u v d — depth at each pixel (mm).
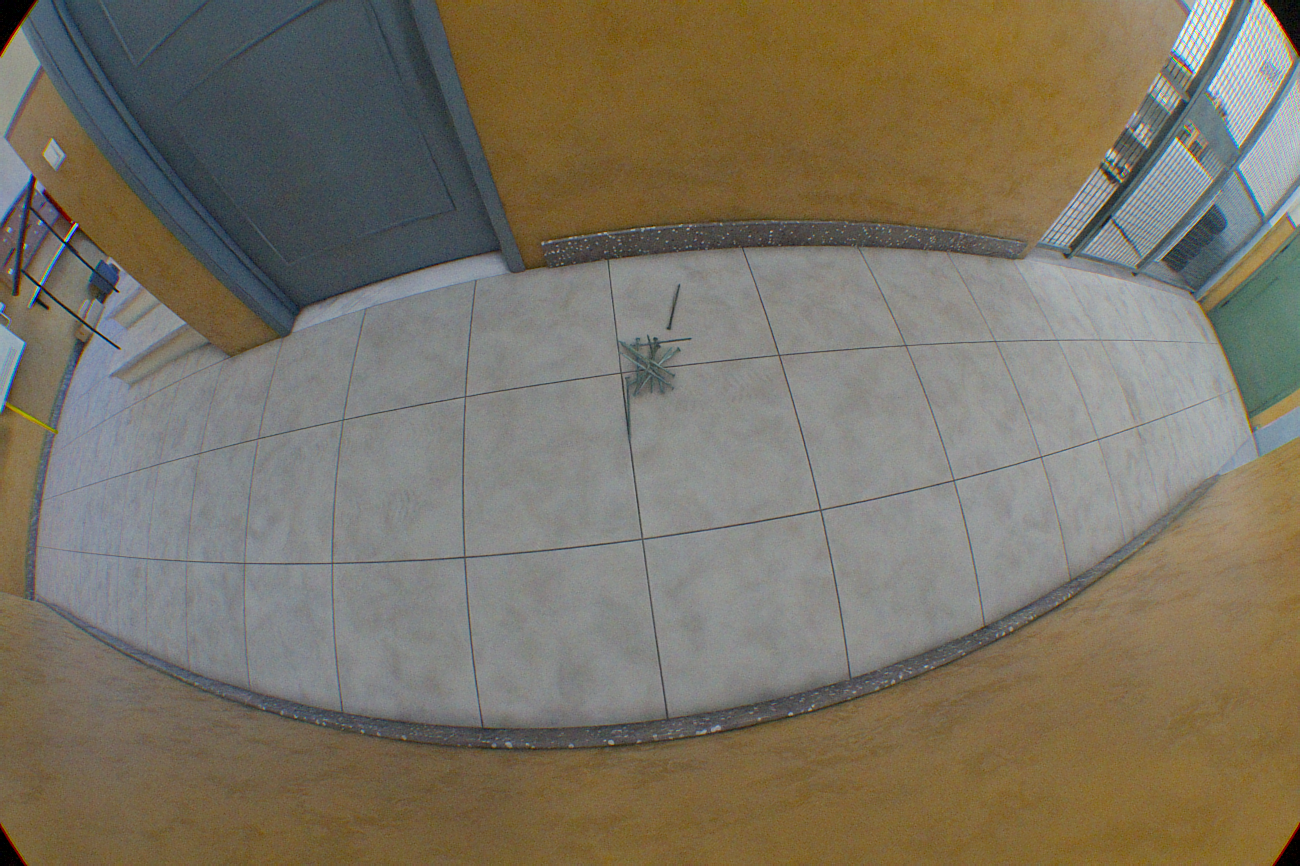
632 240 1090
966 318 1080
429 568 855
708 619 816
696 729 652
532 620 818
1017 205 944
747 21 535
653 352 1024
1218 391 1004
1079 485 875
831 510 888
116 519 863
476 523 892
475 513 900
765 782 418
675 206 1006
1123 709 201
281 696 715
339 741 554
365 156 745
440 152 810
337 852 216
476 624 813
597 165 855
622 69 630
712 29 554
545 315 1084
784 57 610
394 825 307
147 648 691
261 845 169
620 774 511
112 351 1261
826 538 867
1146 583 457
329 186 781
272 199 733
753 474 922
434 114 707
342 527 886
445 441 963
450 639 800
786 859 246
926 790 281
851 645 781
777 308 1080
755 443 947
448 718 735
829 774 395
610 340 1050
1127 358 1050
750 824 324
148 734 246
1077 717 251
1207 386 1014
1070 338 1070
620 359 1029
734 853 274
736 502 901
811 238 1135
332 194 807
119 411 1070
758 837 295
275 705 647
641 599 833
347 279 1108
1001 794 212
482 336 1067
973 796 232
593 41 562
